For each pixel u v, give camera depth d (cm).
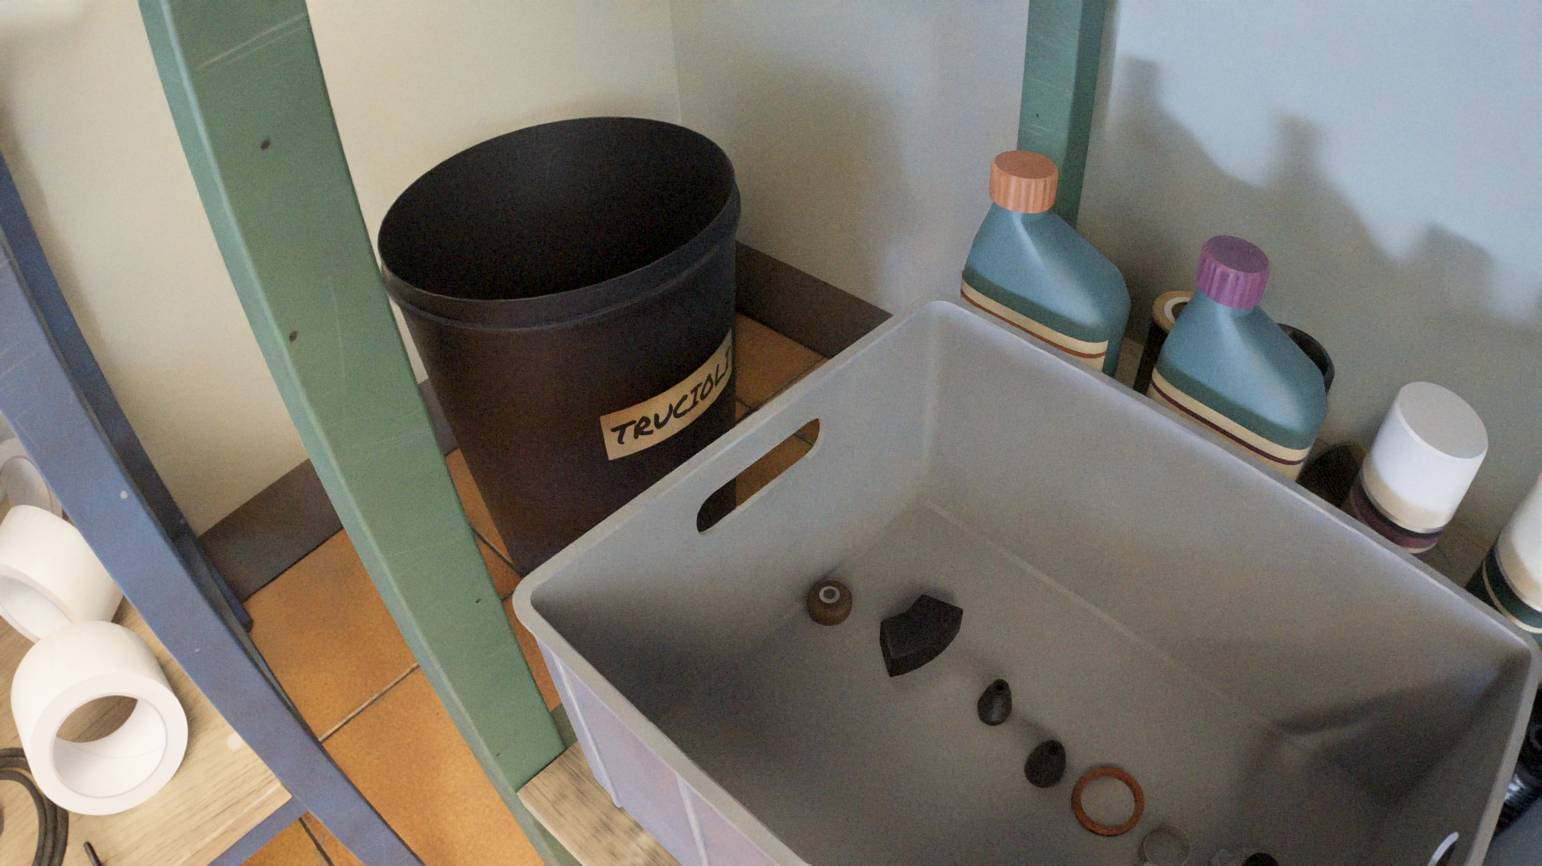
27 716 36.9
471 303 63.6
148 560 33.9
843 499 57.7
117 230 64.8
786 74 94.9
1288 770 48.3
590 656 46.1
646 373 71.6
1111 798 48.6
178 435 78.5
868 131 91.9
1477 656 36.9
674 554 47.2
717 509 90.7
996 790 49.7
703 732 53.3
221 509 86.0
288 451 90.0
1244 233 68.6
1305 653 46.3
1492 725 34.6
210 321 76.4
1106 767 49.7
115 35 56.3
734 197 73.1
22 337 25.6
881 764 51.4
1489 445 60.0
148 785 44.0
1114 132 72.4
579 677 37.1
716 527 49.2
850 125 93.1
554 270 94.0
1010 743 51.7
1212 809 47.3
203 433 80.8
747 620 56.2
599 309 65.1
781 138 101.1
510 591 93.3
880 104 88.7
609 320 66.3
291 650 88.1
